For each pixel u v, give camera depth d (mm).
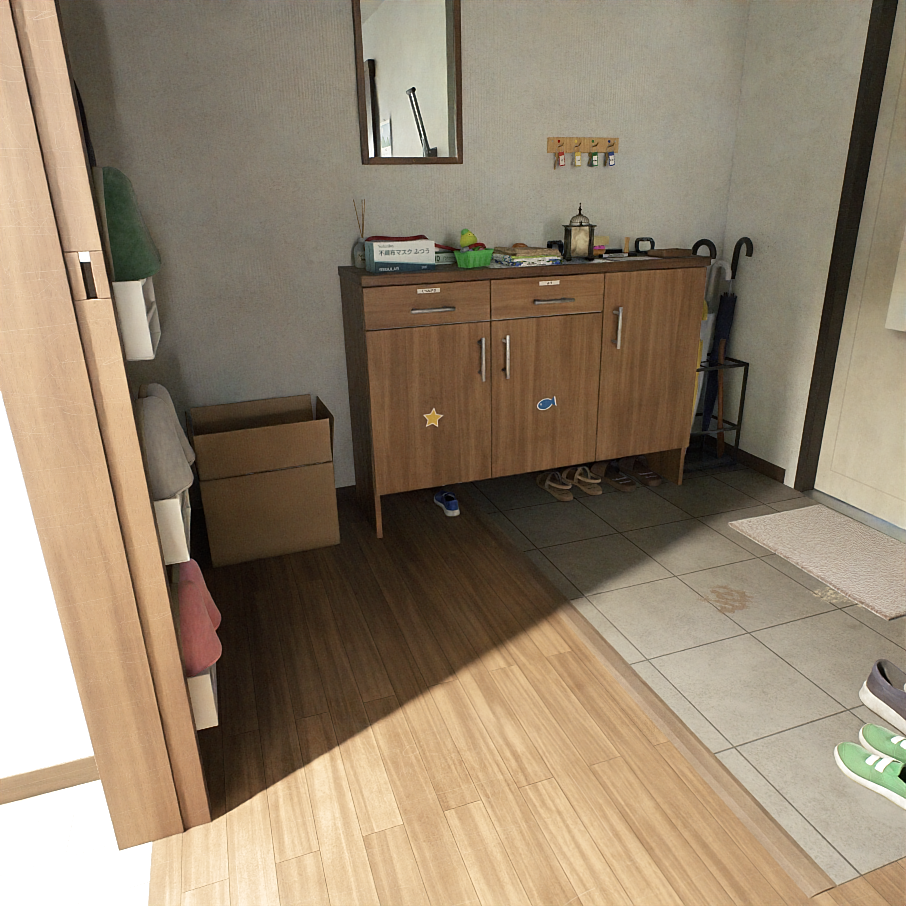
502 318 2149
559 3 2249
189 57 1958
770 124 2457
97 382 946
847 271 2281
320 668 1645
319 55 2065
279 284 2236
